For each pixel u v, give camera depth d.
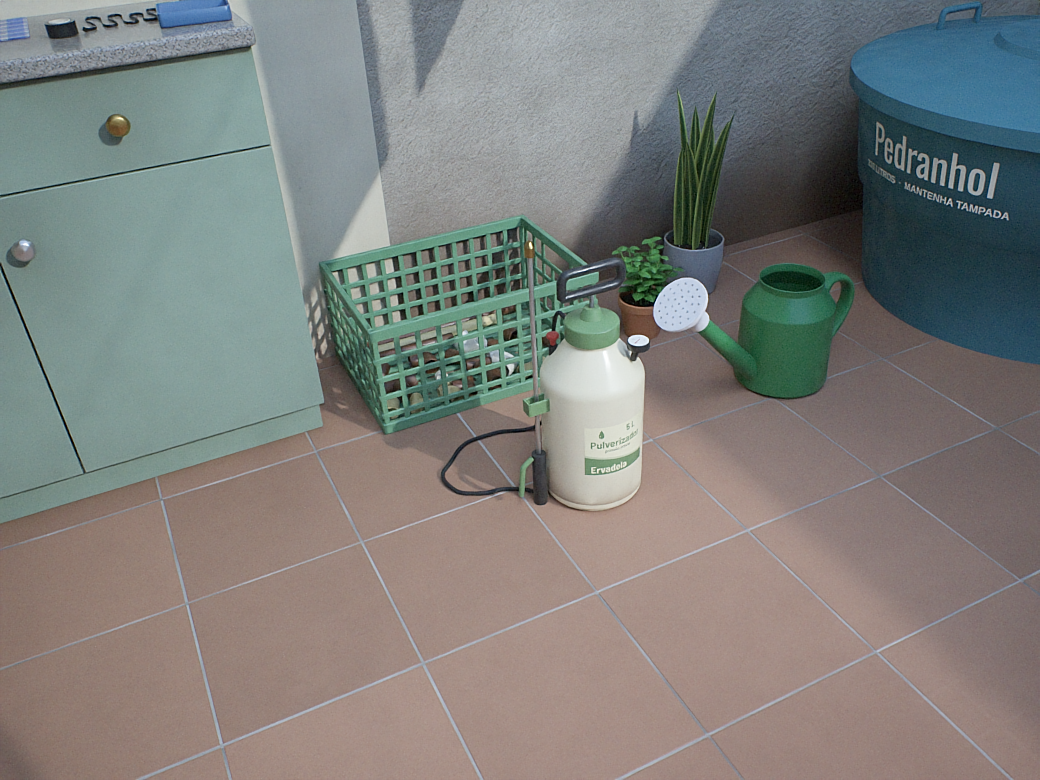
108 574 1.546
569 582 1.476
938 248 1.927
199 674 1.358
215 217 1.512
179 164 1.446
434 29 1.851
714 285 2.264
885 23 2.362
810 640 1.353
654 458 1.735
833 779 1.165
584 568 1.501
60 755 1.253
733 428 1.801
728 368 1.984
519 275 2.216
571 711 1.270
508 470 1.726
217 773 1.217
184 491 1.724
